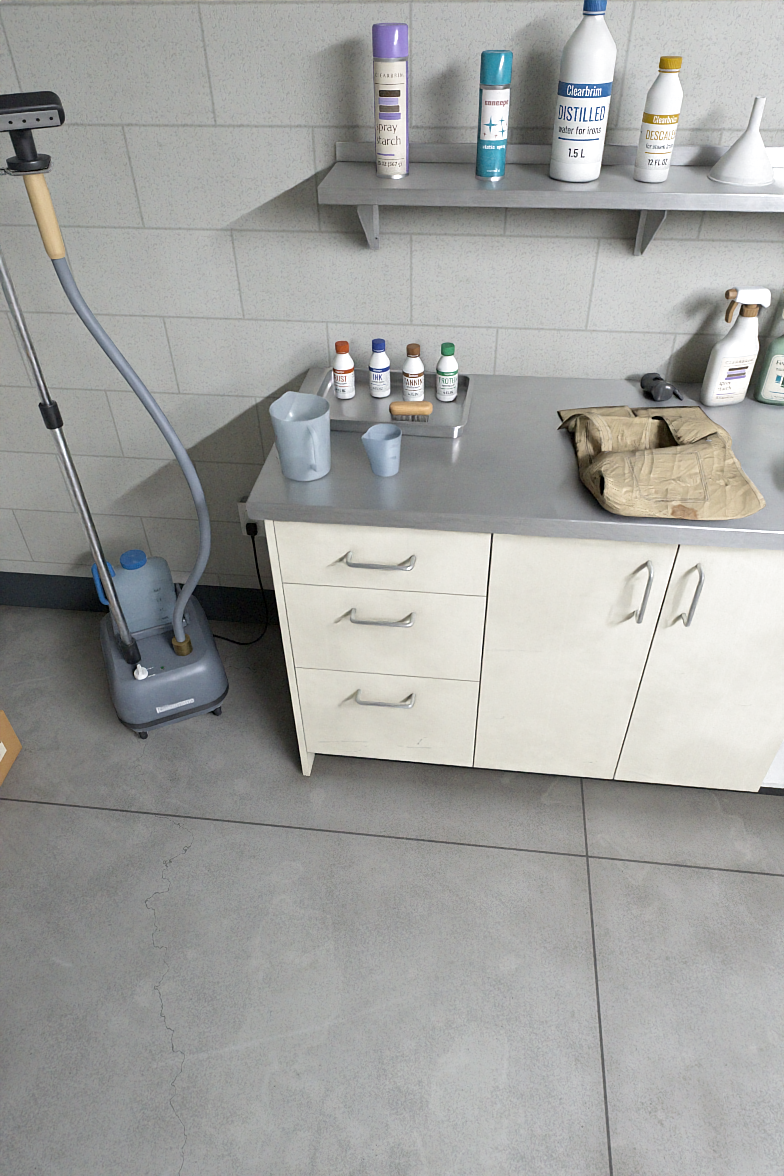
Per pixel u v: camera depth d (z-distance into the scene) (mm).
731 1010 1603
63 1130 1457
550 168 1459
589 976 1659
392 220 1671
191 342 1910
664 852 1879
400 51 1354
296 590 1633
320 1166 1409
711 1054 1541
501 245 1678
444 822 1950
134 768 2089
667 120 1360
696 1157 1412
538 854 1879
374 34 1346
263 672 2355
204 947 1717
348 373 1730
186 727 2195
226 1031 1585
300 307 1820
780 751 1960
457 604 1605
